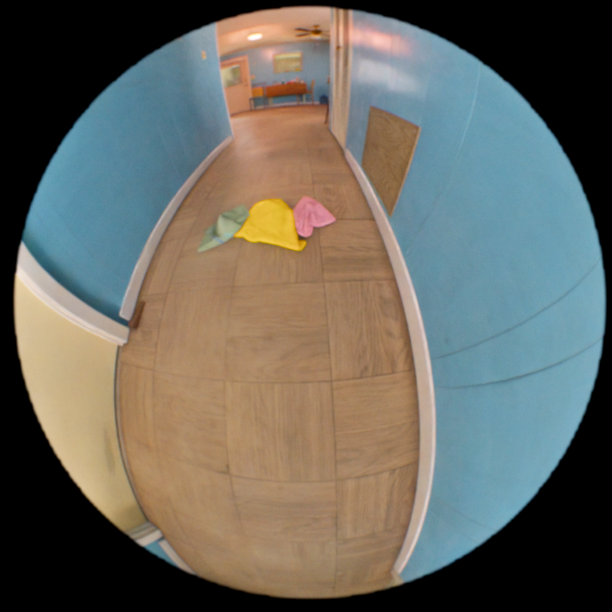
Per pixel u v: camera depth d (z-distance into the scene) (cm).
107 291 41.3
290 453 38.7
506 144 7.8
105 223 35.2
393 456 36.8
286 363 49.4
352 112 69.2
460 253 29.1
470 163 18.5
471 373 25.7
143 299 58.6
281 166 96.7
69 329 22.1
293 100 303.0
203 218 76.9
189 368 48.1
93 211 26.7
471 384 25.1
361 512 28.1
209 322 54.5
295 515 28.5
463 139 16.8
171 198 76.9
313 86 239.6
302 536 23.4
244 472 35.3
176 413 41.5
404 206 49.1
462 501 11.7
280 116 201.0
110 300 43.0
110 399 36.1
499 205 15.8
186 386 45.6
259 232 68.1
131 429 35.4
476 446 17.8
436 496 20.9
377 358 49.5
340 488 33.3
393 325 53.4
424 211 39.3
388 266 62.5
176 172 74.5
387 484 32.5
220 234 68.9
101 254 36.3
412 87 19.3
